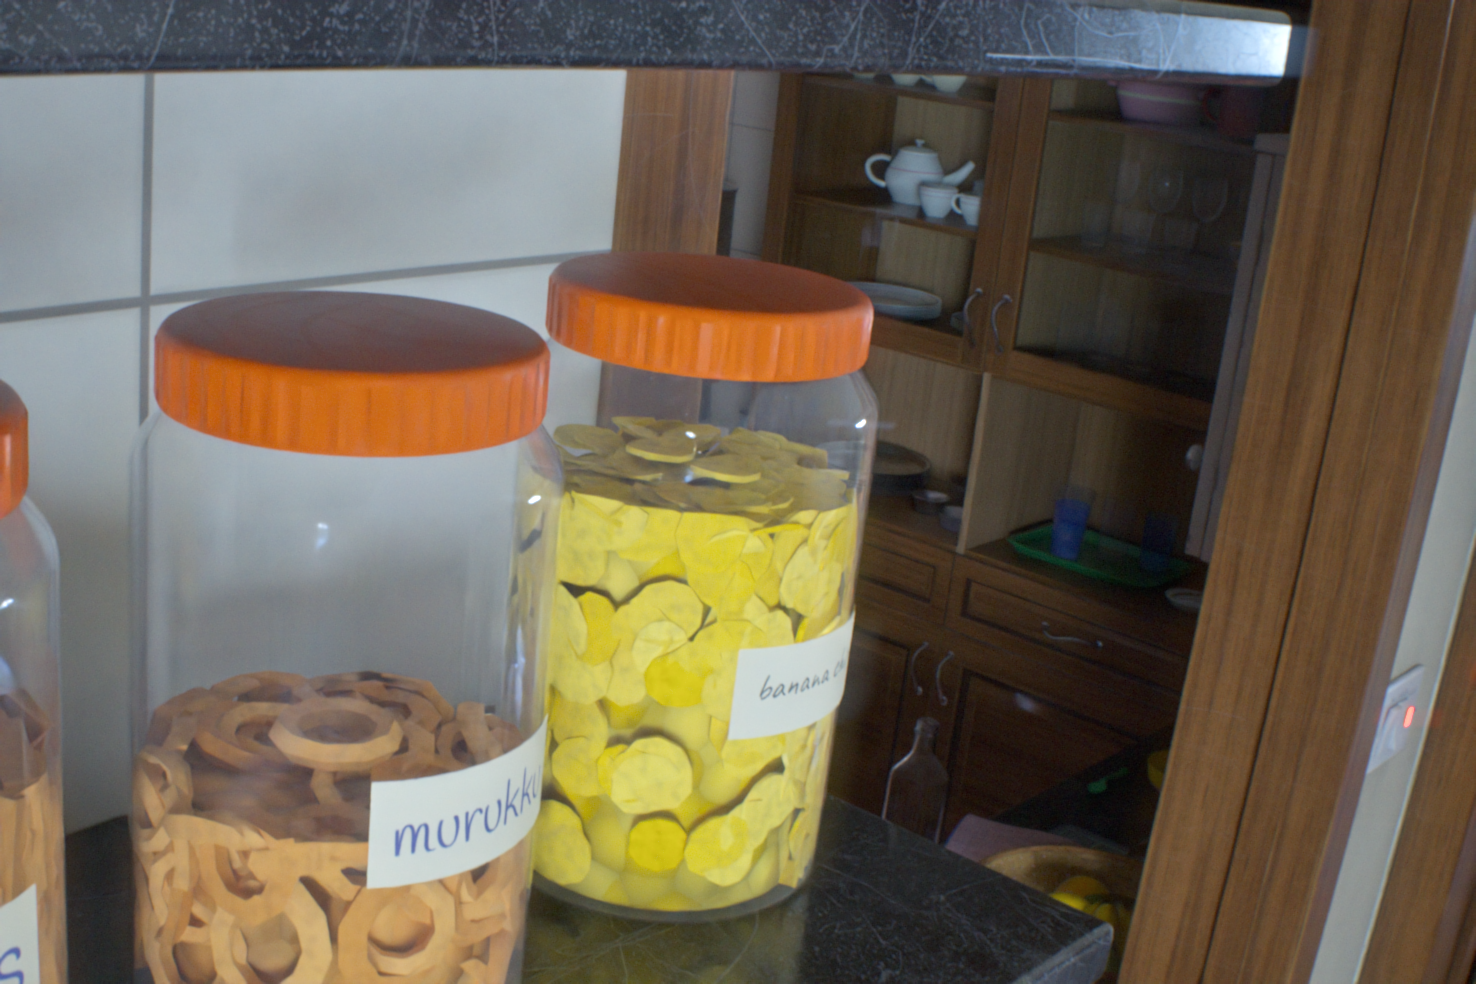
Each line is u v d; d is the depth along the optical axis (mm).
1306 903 1617
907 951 585
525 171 678
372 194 631
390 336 463
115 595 608
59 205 549
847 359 550
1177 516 3716
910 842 658
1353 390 1489
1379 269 1452
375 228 637
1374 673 1544
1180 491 3700
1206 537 1945
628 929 588
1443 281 1425
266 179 599
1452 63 1384
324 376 428
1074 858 2284
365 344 452
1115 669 3441
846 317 545
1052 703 3558
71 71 254
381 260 643
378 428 433
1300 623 1563
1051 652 3533
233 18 268
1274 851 1627
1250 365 1566
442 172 650
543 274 700
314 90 601
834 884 625
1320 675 1570
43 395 566
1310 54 1469
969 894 624
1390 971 1800
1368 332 1469
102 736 622
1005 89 3368
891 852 650
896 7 376
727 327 529
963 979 571
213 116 577
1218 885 1682
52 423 571
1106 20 434
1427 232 1427
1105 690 3459
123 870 601
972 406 4037
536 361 459
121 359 582
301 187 610
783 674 566
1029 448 3729
